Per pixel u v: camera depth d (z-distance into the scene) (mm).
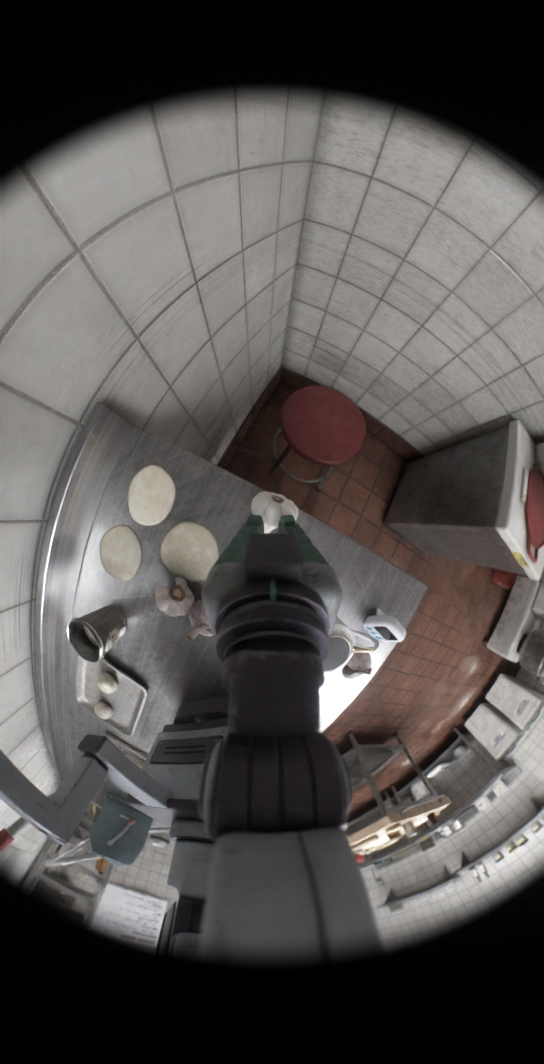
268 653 85
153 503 295
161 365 285
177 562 300
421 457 1024
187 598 274
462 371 415
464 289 189
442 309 279
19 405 102
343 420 655
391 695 1224
